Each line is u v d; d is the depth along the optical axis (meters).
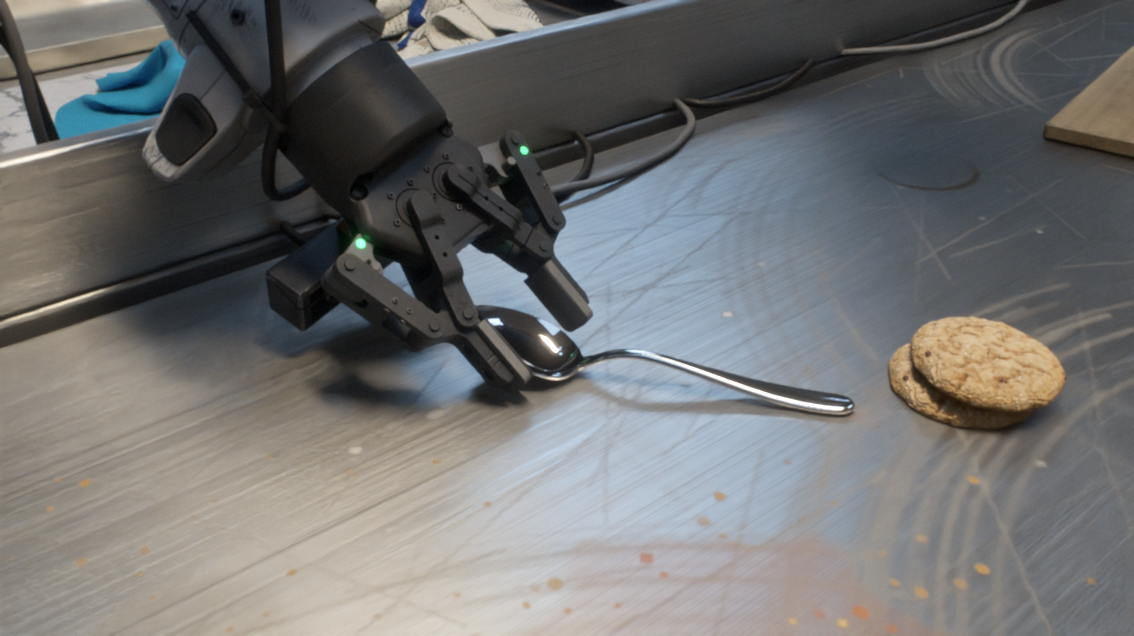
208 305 0.569
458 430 0.466
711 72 0.834
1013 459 0.441
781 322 0.541
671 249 0.616
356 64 0.445
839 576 0.385
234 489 0.434
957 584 0.379
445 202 0.478
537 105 0.732
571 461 0.446
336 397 0.491
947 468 0.437
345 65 0.443
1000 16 1.081
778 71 0.887
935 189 0.682
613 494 0.427
